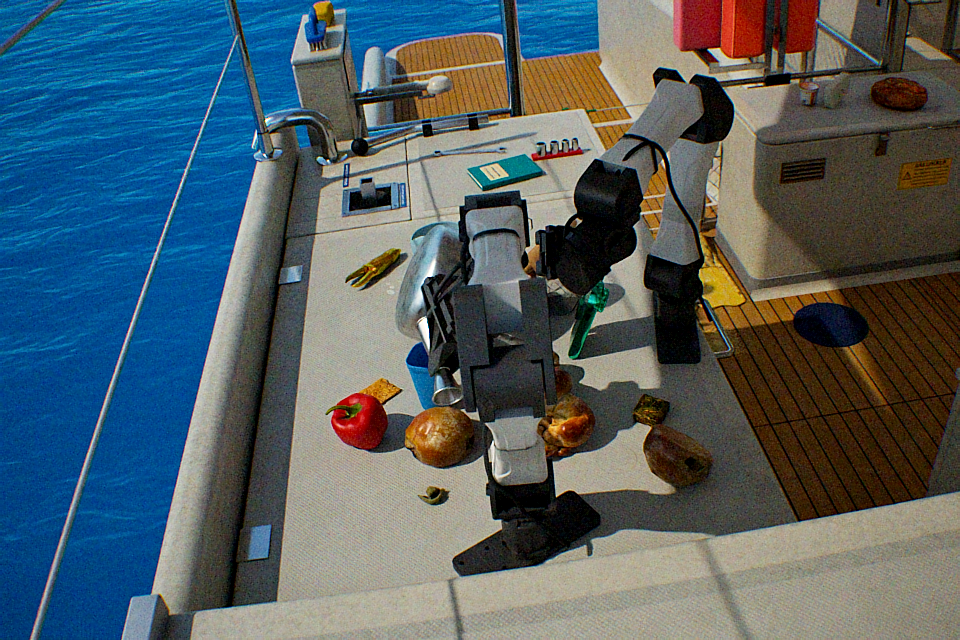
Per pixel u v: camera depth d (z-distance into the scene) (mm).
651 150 1160
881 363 2745
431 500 1201
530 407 876
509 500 1096
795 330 2932
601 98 6654
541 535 1088
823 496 2335
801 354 2828
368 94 2434
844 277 3103
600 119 6332
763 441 2532
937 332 2836
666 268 1367
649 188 5404
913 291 3034
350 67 2407
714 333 2969
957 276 3078
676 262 1347
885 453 2432
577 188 1150
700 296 1423
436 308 1123
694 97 1189
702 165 1290
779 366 2792
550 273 1251
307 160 2193
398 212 1912
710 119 1227
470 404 835
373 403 1291
